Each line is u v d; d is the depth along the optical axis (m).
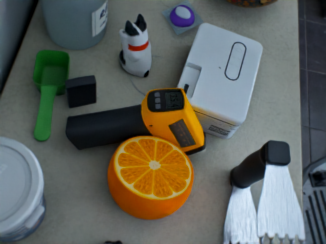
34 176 0.340
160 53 0.570
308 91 1.647
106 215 0.452
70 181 0.463
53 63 0.523
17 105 0.494
